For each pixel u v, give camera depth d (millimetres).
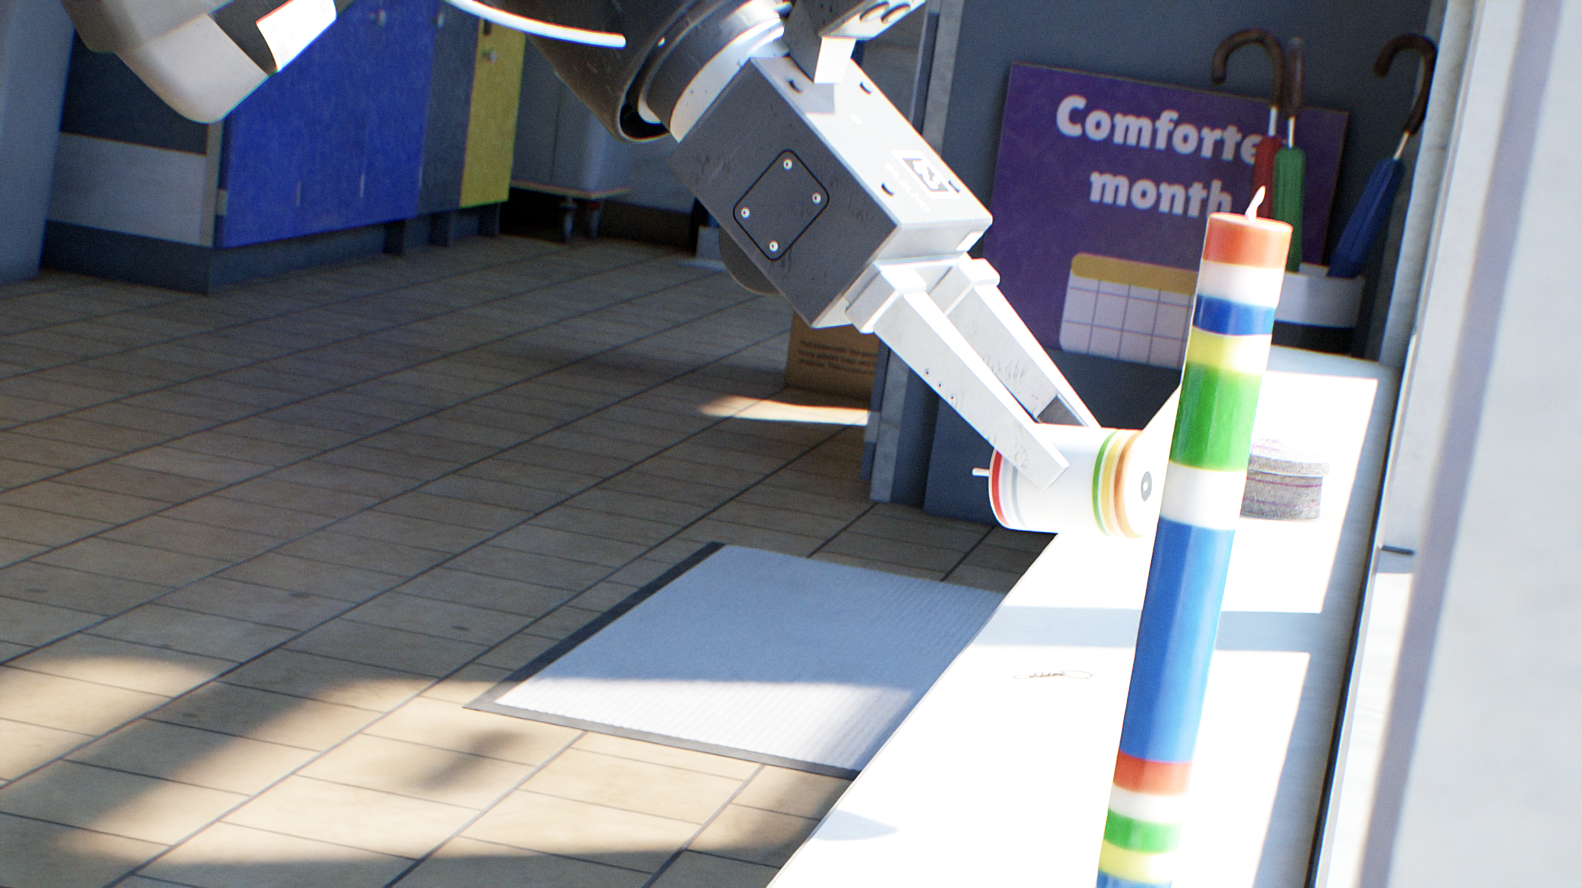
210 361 5746
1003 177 5116
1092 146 5078
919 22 8782
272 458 4893
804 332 6496
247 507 4493
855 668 4024
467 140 8095
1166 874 964
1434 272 1679
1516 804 310
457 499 4786
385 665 3703
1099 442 1185
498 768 3336
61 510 4288
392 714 3489
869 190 1176
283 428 5170
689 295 7908
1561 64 293
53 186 6602
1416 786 312
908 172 1214
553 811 3208
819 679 3932
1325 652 1648
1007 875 1151
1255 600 1764
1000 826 1216
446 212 8135
